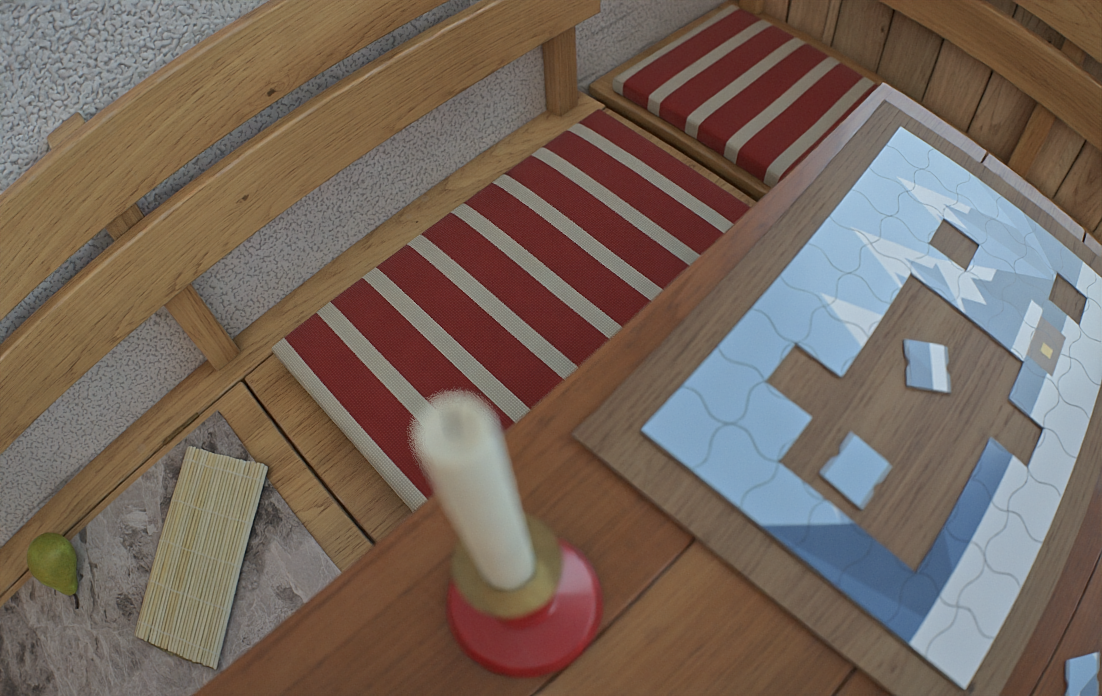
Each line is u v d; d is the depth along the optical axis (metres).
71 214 0.521
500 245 0.839
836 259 0.485
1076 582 0.338
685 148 0.980
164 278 0.652
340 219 0.868
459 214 0.871
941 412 0.416
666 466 0.418
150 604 0.654
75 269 0.609
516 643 0.355
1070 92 0.702
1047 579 0.341
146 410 0.805
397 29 0.731
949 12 0.801
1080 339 0.428
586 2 0.845
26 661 0.620
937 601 0.348
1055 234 0.487
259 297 0.846
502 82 0.918
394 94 0.729
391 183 0.895
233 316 0.831
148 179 0.567
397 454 0.711
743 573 0.378
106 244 0.624
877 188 0.520
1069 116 0.728
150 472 0.753
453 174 0.964
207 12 0.549
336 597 0.392
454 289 0.810
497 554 0.235
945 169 0.529
